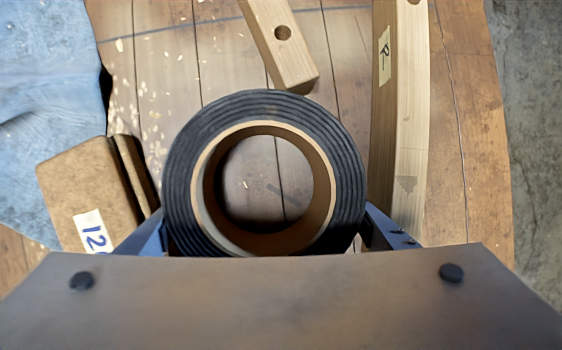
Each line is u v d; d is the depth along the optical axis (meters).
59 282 0.065
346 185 0.138
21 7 0.180
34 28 0.186
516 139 1.073
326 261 0.074
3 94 0.153
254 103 0.137
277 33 0.156
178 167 0.137
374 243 0.131
